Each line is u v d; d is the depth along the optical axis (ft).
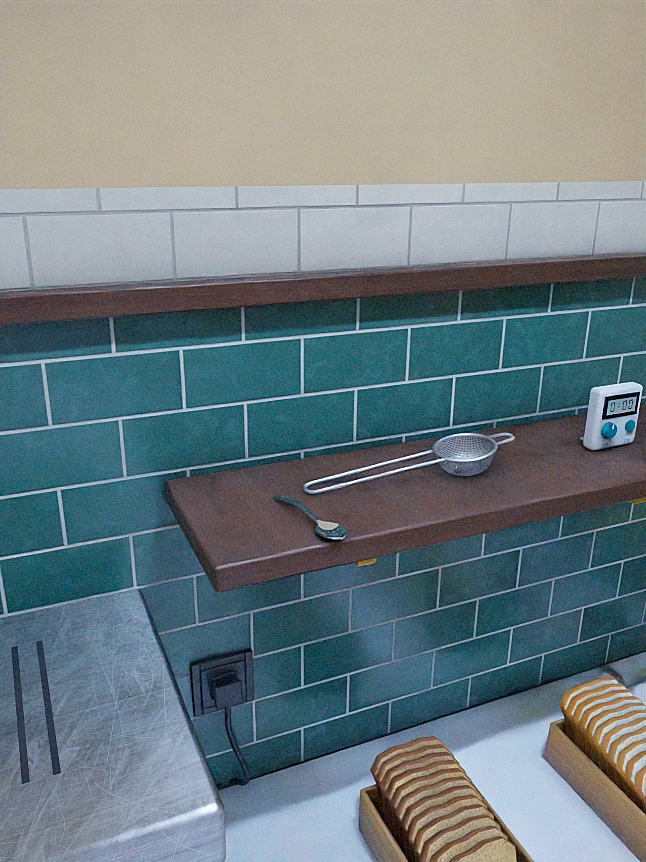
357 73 2.772
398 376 3.236
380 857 3.186
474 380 3.408
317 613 3.486
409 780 3.183
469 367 3.373
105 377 2.730
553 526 3.929
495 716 4.068
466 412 3.450
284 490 2.872
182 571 3.125
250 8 2.552
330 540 2.510
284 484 2.923
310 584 3.415
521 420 3.600
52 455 2.746
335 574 3.453
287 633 3.454
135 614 2.692
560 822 3.431
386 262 3.074
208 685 3.334
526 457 3.198
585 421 3.626
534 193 3.251
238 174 2.719
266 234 2.833
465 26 2.879
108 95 2.466
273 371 2.991
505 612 3.998
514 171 3.175
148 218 2.643
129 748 2.093
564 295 3.455
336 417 3.179
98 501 2.876
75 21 2.361
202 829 1.905
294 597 3.402
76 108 2.441
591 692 3.680
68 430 2.740
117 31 2.416
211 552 2.429
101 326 2.665
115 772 2.013
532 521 2.833
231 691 3.287
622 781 3.372
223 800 3.532
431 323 3.215
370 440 3.287
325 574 3.430
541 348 3.503
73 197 2.525
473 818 3.019
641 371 3.815
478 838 2.956
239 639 3.356
